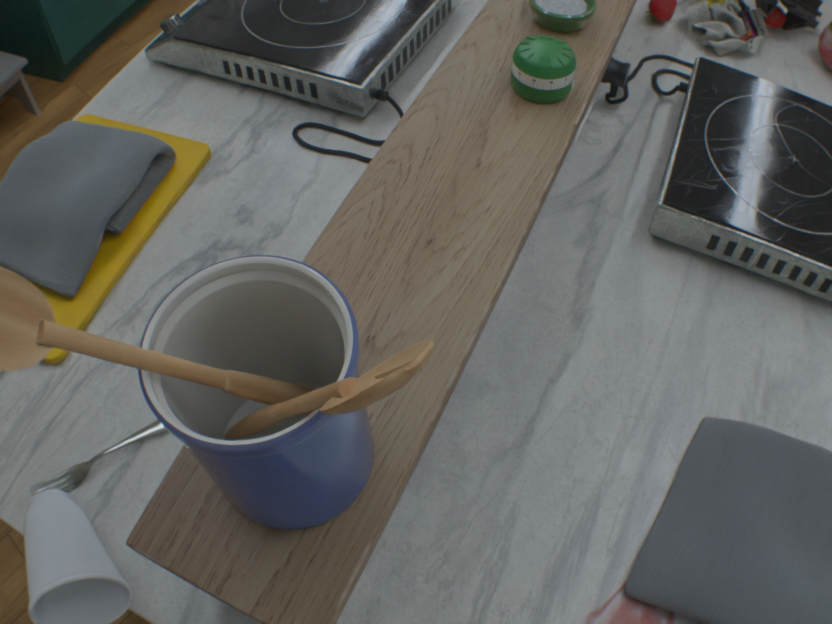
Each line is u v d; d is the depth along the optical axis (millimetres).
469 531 633
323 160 874
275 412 405
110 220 793
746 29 1009
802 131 809
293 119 916
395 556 622
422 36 951
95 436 685
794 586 538
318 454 409
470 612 593
